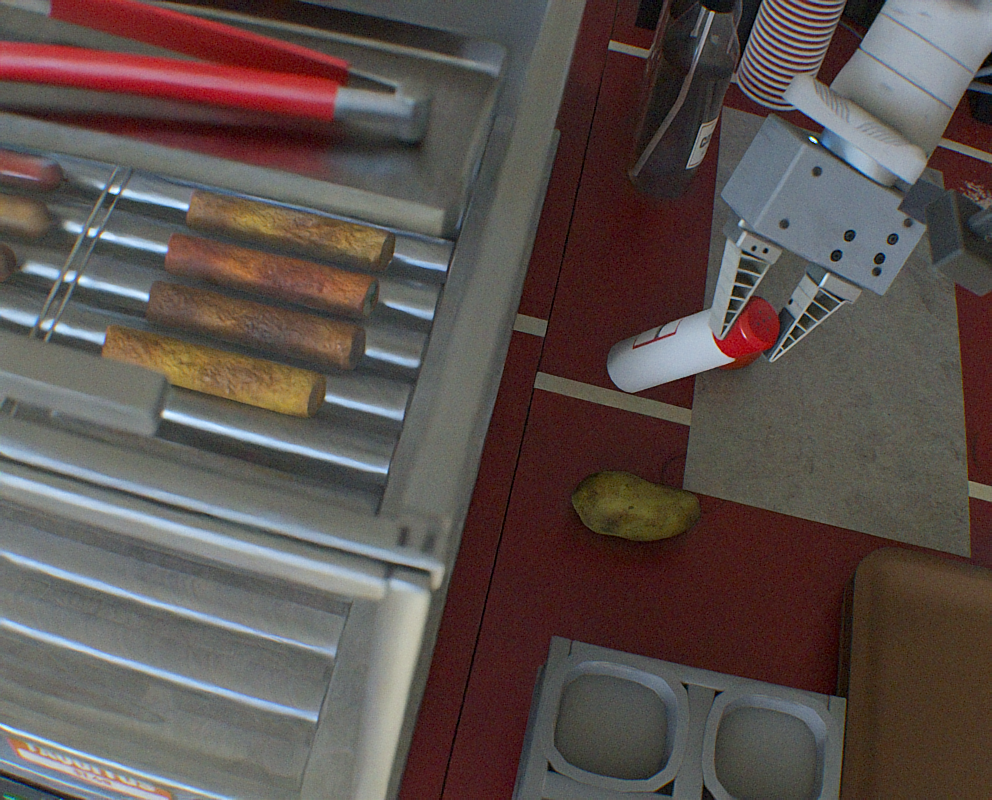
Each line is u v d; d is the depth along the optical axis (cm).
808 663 95.9
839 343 117.5
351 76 48.1
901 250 73.8
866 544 103.8
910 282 124.6
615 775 79.4
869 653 92.8
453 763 86.7
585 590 97.1
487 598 95.4
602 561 98.9
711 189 128.1
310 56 47.3
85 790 65.7
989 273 60.7
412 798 84.6
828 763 80.5
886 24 67.8
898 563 97.9
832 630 98.1
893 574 98.1
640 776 79.6
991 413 115.5
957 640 96.2
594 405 108.3
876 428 111.7
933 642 95.7
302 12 51.3
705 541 101.6
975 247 60.2
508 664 92.2
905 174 64.7
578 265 118.2
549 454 104.4
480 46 51.2
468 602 94.9
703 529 102.2
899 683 93.0
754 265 75.6
